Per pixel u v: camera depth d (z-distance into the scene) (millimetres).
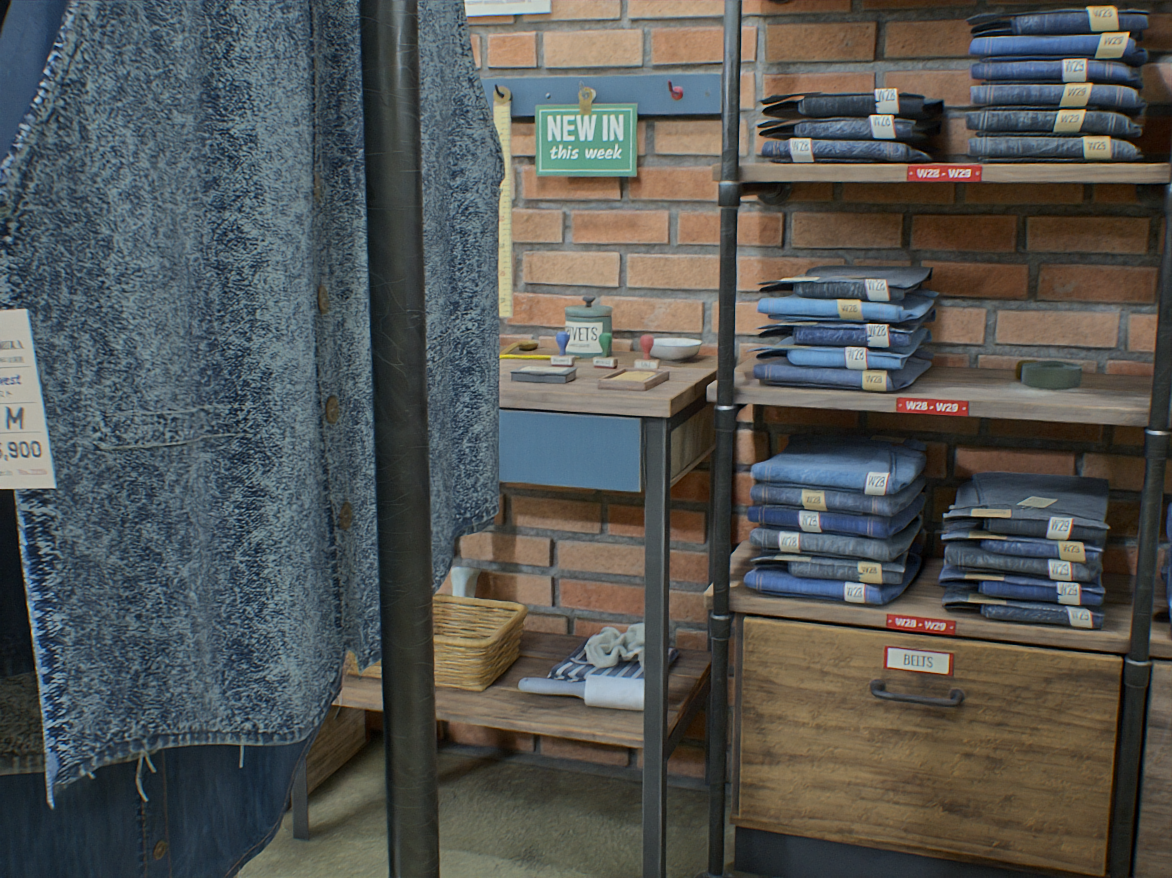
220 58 558
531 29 2400
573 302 2464
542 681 2247
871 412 2326
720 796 2162
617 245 2426
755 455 2407
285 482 611
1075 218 2160
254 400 593
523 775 2597
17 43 476
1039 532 1949
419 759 671
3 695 579
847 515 2053
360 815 2438
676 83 2303
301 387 617
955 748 2034
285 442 608
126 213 501
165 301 524
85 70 474
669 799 2499
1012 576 1999
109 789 718
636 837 2358
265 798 871
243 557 604
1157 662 1920
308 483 632
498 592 2631
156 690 540
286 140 593
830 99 1922
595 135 2338
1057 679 1964
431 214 744
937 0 2164
